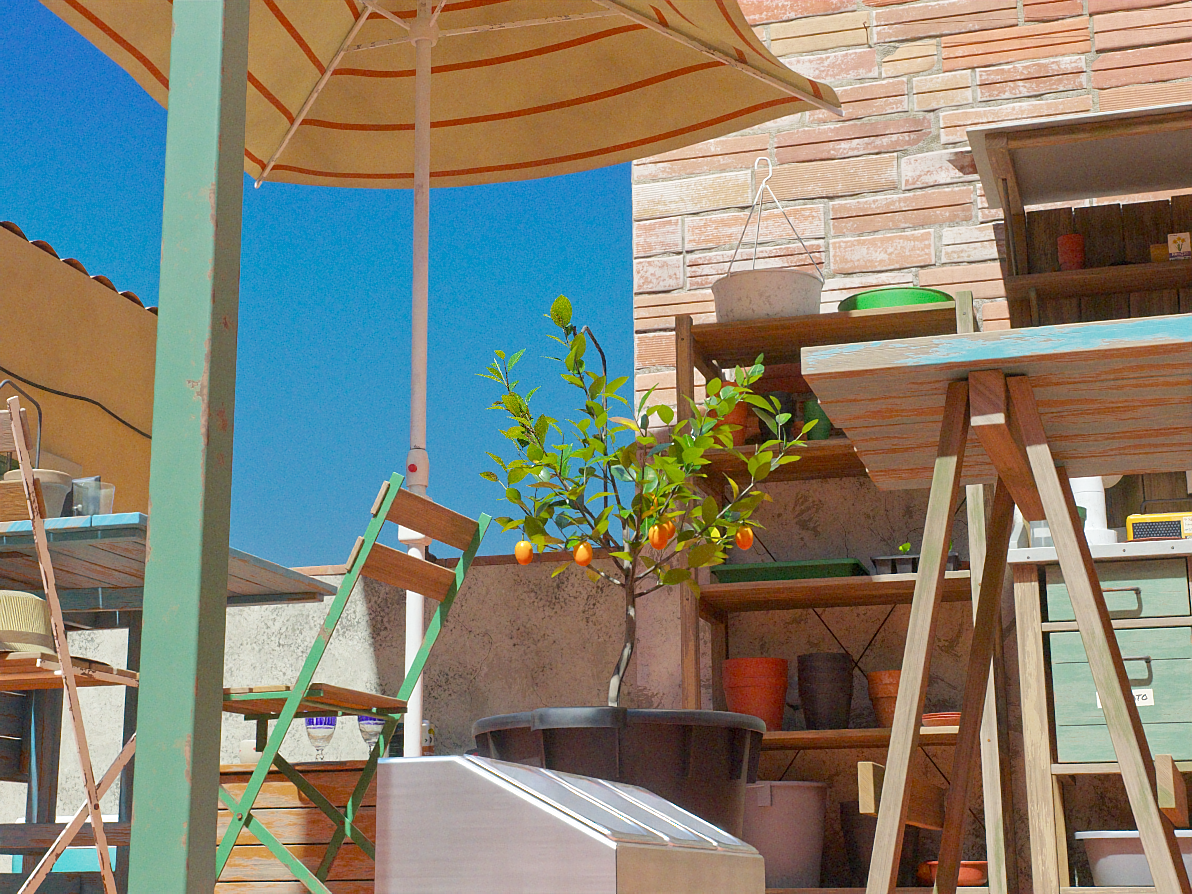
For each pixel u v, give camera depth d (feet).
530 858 5.349
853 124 17.430
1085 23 17.015
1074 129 14.580
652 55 15.881
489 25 14.730
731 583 15.409
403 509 10.905
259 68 15.583
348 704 11.444
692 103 16.205
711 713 7.956
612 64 15.891
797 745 15.692
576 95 16.040
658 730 7.904
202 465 4.908
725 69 16.019
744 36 14.161
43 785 12.373
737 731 8.148
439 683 17.323
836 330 15.997
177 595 4.839
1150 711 13.735
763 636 16.554
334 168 17.179
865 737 14.951
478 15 15.514
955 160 17.123
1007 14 17.235
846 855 15.925
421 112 14.227
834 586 15.262
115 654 18.340
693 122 16.314
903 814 7.299
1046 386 7.689
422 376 13.742
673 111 16.223
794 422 16.947
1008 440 7.618
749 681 15.497
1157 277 15.788
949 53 17.319
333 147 16.977
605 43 15.761
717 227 17.572
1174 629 13.818
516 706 17.064
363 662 17.583
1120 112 14.371
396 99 16.279
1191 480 15.625
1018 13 17.220
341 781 15.653
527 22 14.909
